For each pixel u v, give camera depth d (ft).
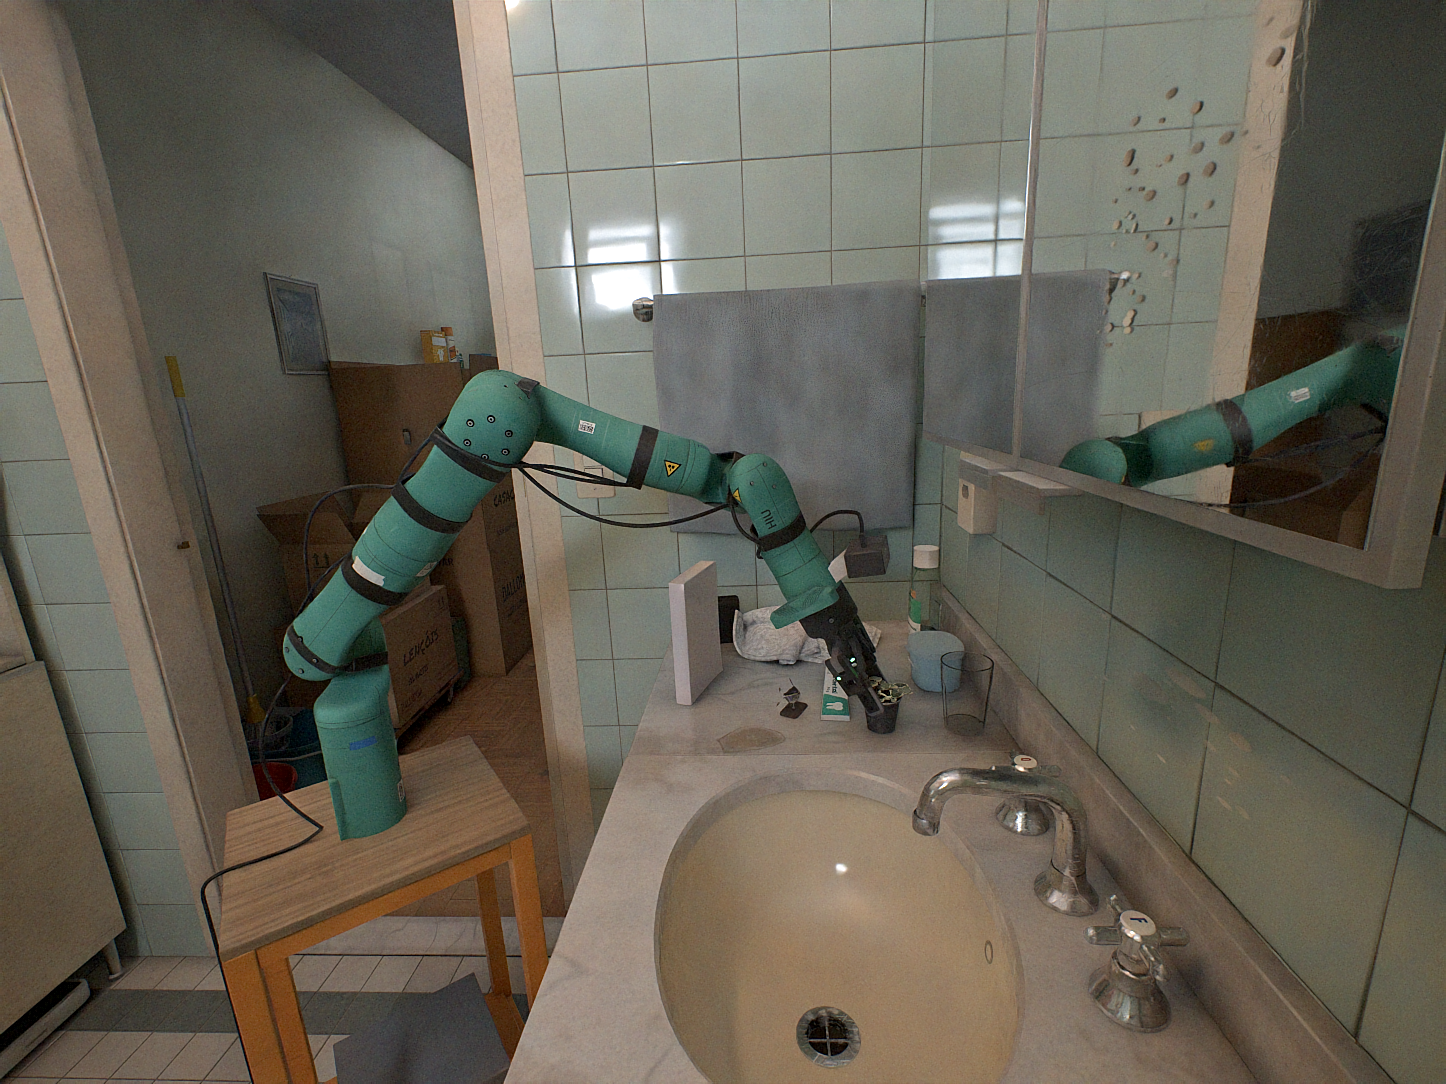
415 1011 3.839
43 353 4.201
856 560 2.618
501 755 8.115
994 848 2.147
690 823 2.352
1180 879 1.661
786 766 2.664
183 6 7.328
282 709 7.587
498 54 3.646
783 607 2.675
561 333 3.992
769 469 2.624
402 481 2.540
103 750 4.907
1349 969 1.261
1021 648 2.857
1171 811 1.809
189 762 4.929
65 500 4.443
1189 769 1.725
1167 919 1.721
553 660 4.511
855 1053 2.059
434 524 2.526
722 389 3.743
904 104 3.596
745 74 3.606
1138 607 1.939
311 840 3.088
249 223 8.161
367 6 8.464
